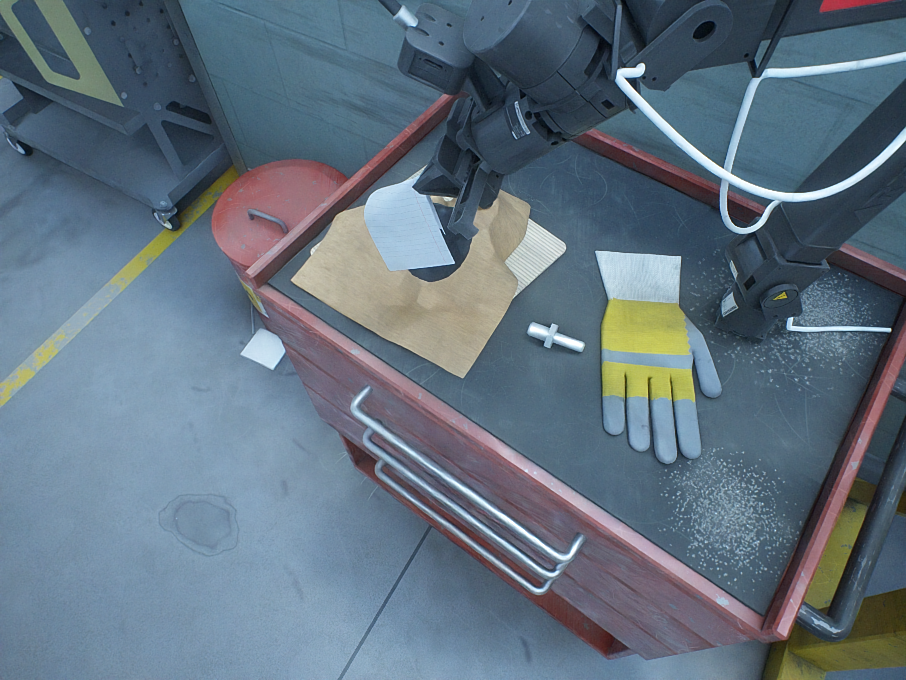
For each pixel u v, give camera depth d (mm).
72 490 1496
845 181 370
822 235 541
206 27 1457
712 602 562
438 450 760
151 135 1957
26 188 2017
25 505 1479
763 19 346
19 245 1893
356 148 1516
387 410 771
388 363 688
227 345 1700
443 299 719
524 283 735
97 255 1869
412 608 1350
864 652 1023
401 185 541
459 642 1315
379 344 700
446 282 713
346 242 736
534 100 402
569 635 1319
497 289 707
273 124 1627
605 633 1180
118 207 1968
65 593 1376
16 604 1366
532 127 413
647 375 663
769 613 550
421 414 693
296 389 1628
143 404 1612
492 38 344
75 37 1380
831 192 370
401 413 741
